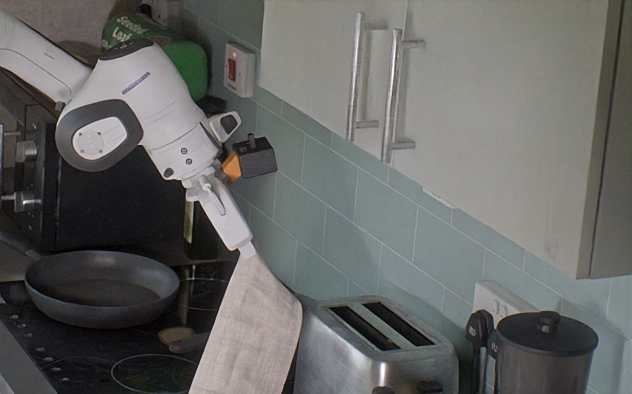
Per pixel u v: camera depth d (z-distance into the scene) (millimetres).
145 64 2171
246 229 2162
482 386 2596
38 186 3225
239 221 2160
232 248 2167
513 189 1942
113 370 2765
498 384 2468
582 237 1831
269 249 3256
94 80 2191
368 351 2449
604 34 1782
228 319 2266
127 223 3297
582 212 1825
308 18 2388
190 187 2266
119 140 2177
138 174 3283
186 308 3040
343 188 2980
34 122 3234
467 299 2627
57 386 2692
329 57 2335
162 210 3322
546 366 2442
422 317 2751
